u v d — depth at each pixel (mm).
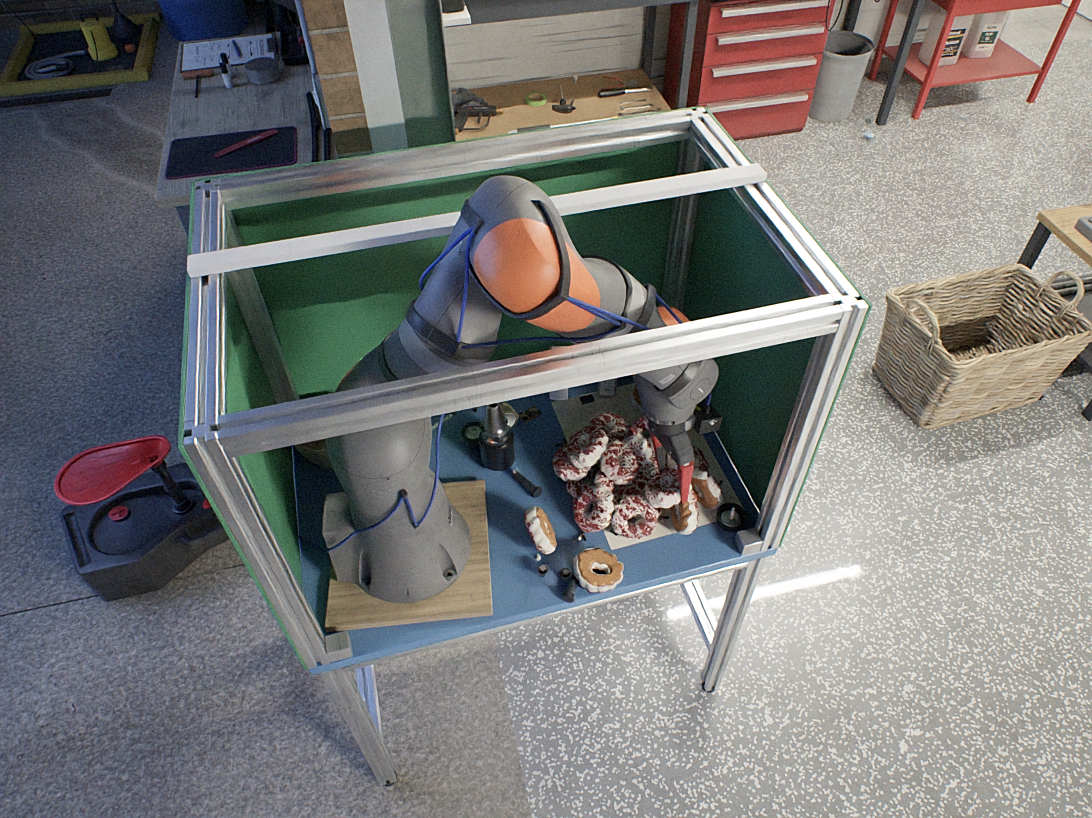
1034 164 3890
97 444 2716
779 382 1434
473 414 1830
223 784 1977
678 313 1328
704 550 1584
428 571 1464
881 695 2122
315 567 1561
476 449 1760
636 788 1967
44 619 2279
